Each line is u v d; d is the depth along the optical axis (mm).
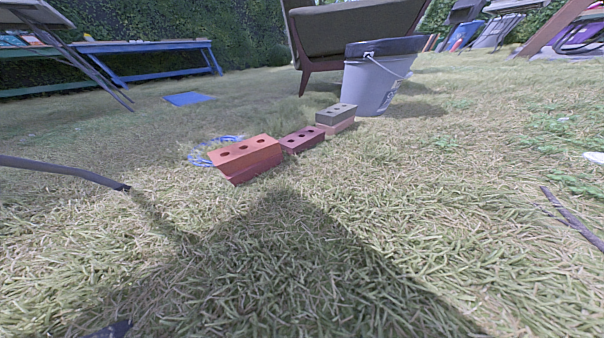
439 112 657
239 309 195
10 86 2092
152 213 348
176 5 2535
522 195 317
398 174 365
